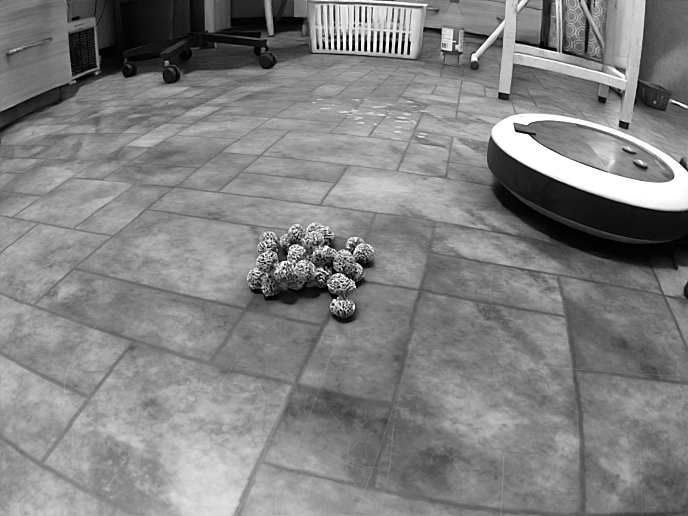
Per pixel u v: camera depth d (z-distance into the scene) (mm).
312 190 614
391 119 907
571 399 317
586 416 301
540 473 265
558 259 484
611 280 450
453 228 535
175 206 576
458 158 732
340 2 1554
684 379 320
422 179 653
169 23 1797
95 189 629
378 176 657
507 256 487
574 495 246
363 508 252
